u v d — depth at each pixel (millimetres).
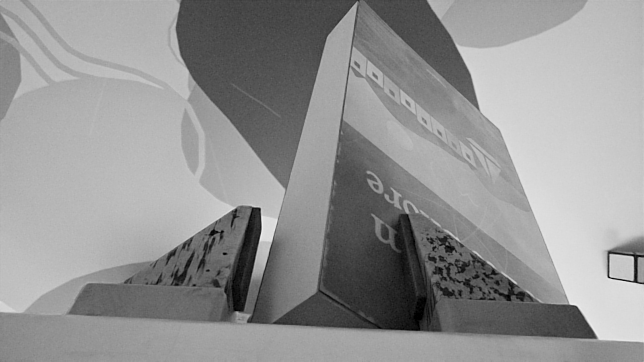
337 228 90
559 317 71
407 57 206
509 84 479
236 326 52
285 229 108
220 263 84
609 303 471
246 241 95
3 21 485
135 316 68
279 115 480
